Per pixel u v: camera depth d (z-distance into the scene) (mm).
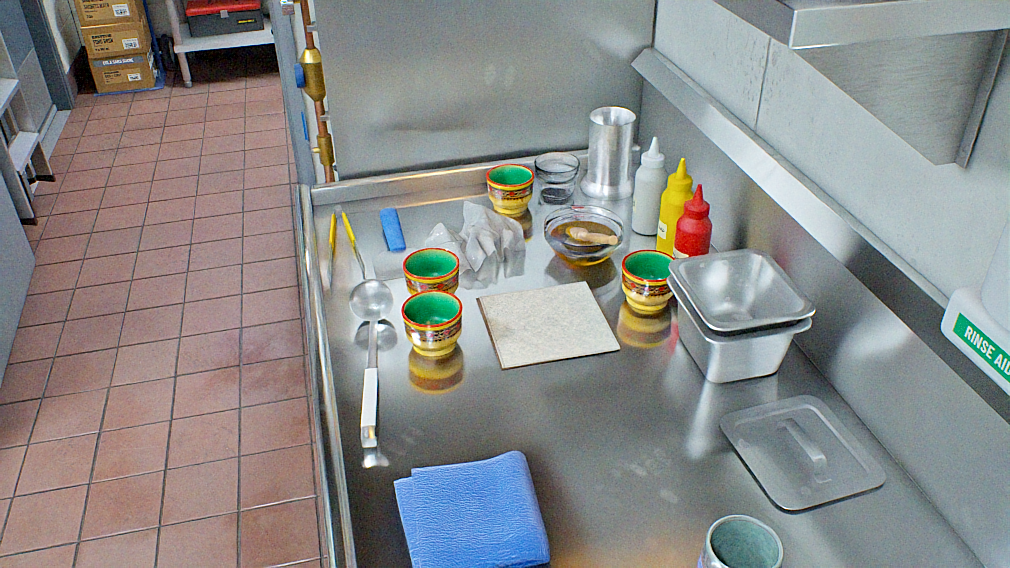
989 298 701
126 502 2167
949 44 819
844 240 1086
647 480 1049
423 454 1091
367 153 1652
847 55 796
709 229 1327
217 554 2031
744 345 1149
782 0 714
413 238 1532
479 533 960
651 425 1129
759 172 1260
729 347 1144
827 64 797
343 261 1472
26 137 3288
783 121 1257
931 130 875
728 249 1443
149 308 2881
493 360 1245
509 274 1431
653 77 1589
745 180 1347
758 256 1248
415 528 972
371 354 1247
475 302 1366
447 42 1566
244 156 3850
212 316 2833
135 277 3034
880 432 1092
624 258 1345
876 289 1016
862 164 1086
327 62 1530
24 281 2940
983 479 916
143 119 4215
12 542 2062
